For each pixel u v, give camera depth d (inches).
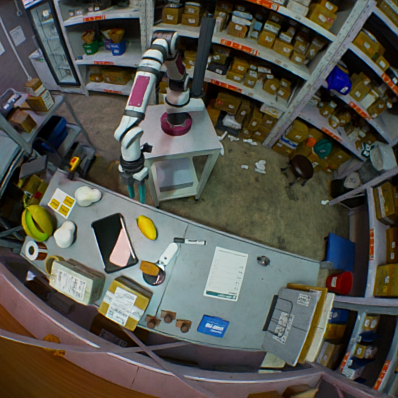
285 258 27.46
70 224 23.58
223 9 35.66
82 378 9.38
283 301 23.00
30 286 20.97
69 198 26.59
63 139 46.30
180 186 56.84
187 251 26.31
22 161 29.13
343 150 64.31
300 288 22.38
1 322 8.58
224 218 65.85
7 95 53.82
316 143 68.21
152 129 34.29
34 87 25.44
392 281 26.48
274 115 63.07
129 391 10.52
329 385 10.22
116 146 71.54
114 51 56.69
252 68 54.72
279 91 56.70
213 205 67.16
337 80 33.50
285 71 59.59
